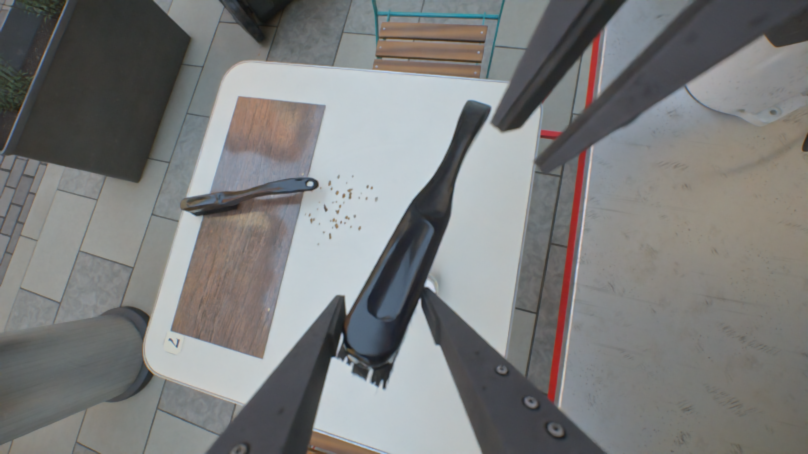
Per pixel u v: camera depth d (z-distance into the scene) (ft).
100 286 4.373
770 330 1.054
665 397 1.074
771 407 1.017
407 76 1.408
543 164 0.176
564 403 1.124
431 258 0.384
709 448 1.028
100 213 4.592
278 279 1.343
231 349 1.326
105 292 4.341
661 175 1.197
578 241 1.224
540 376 3.244
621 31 1.319
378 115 1.400
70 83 3.486
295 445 0.170
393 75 1.422
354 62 4.276
